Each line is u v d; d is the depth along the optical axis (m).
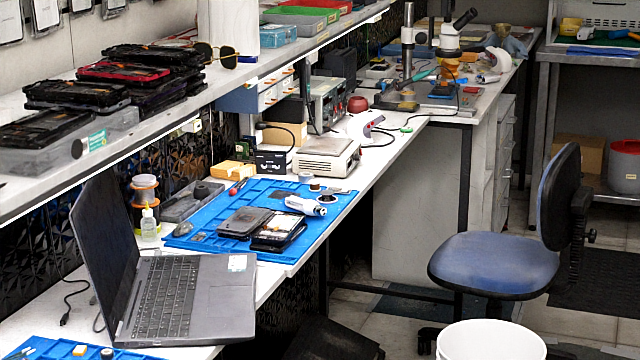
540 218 2.593
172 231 2.059
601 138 4.465
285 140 2.691
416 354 3.197
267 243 1.975
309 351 2.963
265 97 2.436
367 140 2.704
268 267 1.906
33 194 1.164
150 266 1.867
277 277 1.856
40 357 1.557
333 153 2.407
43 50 1.702
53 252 1.781
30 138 1.185
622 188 4.100
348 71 3.203
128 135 1.369
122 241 1.791
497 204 3.828
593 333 3.330
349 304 3.556
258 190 2.320
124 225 1.836
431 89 3.288
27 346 1.594
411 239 3.649
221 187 2.315
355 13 2.431
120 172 2.029
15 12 1.599
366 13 2.476
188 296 1.737
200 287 1.773
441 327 3.379
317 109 2.761
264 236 1.989
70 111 1.329
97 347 1.583
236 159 2.510
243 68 1.795
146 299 1.729
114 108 1.347
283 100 2.708
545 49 3.994
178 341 1.584
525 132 4.645
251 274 1.827
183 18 2.203
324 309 3.426
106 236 1.682
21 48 1.641
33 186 1.162
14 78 1.631
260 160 2.448
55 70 1.743
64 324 1.671
